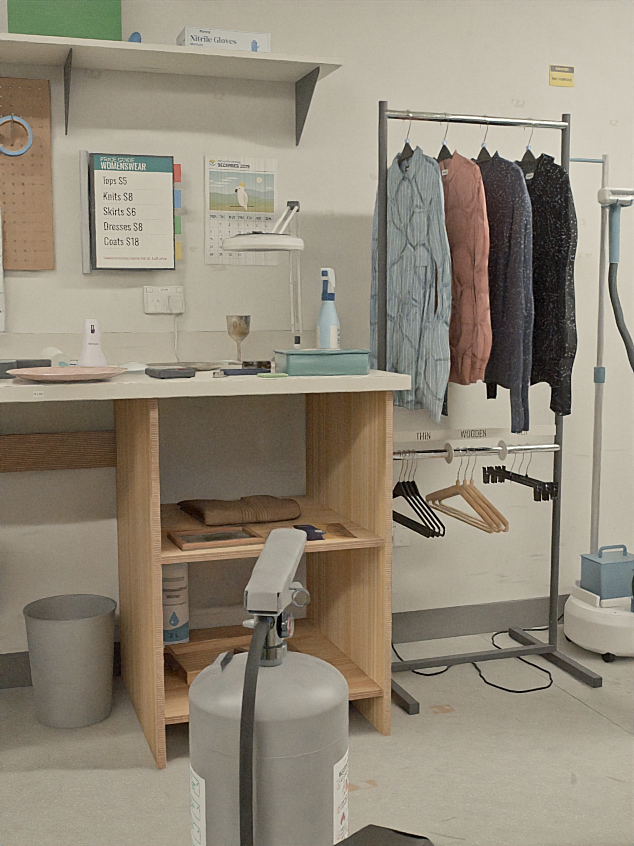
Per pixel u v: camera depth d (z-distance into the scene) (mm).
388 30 2963
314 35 2894
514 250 2616
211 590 2982
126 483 2628
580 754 2391
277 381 2245
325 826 1197
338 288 3003
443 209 2502
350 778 2275
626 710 2650
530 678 2884
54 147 2703
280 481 3013
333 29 2910
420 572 3196
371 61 2957
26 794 2199
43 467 2729
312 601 3002
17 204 2668
